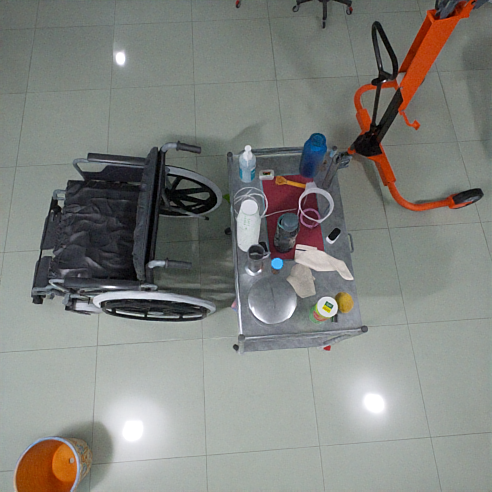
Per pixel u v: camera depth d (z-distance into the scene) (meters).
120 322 2.270
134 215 1.921
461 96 2.814
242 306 1.445
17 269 2.371
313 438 2.075
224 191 2.553
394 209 2.518
